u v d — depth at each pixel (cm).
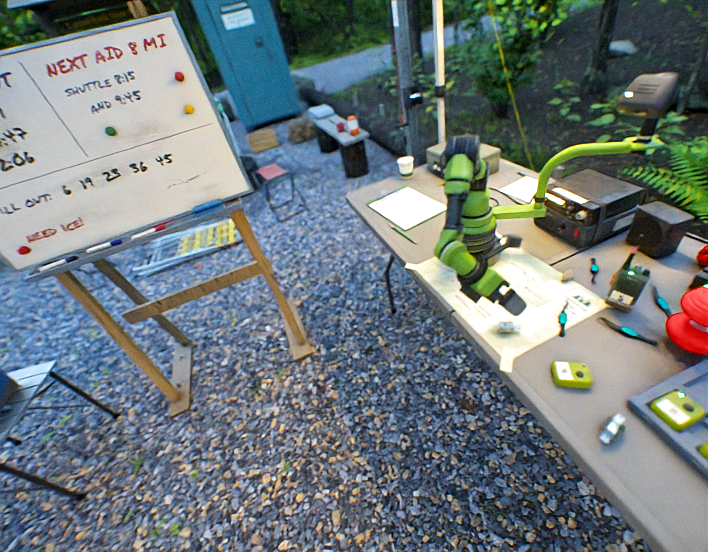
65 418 177.5
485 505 114.9
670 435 56.5
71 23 458.9
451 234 61.6
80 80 103.3
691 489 52.2
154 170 120.9
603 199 92.6
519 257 100.5
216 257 279.4
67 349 222.8
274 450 143.7
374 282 215.2
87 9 458.7
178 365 189.6
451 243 61.6
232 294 234.3
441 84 166.4
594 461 57.5
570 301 84.3
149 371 157.8
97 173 115.3
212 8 475.4
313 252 255.9
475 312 87.5
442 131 182.0
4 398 130.4
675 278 83.7
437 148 152.3
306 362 177.0
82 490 146.3
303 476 133.5
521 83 352.7
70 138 108.6
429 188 145.8
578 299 84.3
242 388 171.5
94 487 146.2
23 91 99.9
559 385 68.3
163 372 191.5
